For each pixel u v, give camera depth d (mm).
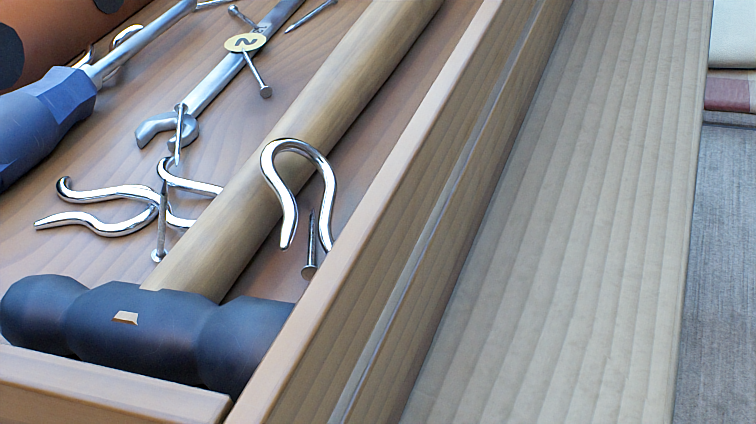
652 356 263
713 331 855
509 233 319
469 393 257
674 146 357
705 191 1046
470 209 298
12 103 353
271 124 378
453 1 472
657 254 302
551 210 328
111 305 244
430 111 243
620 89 400
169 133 379
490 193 333
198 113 387
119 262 306
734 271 924
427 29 445
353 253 194
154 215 324
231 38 440
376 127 368
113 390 165
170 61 440
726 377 805
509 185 344
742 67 1250
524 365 265
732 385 797
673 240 307
